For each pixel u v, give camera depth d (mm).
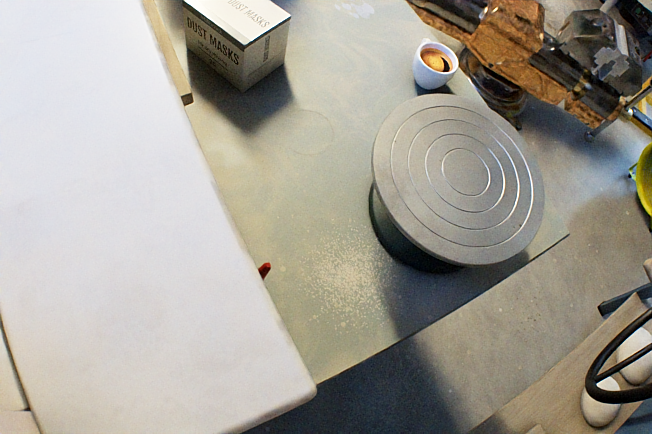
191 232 191
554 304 1452
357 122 648
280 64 663
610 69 1356
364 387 1248
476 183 507
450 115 539
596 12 1329
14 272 168
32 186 185
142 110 210
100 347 164
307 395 173
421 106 537
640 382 1134
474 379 1306
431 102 542
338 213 587
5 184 182
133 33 229
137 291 177
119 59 220
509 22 1369
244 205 569
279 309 526
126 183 194
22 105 200
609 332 1204
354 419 1206
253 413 166
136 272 180
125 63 220
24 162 188
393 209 475
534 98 1825
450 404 1263
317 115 641
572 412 1086
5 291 164
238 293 184
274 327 181
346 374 1256
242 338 177
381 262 570
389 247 571
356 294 549
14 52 212
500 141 538
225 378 170
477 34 1495
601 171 1740
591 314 1461
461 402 1270
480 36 1502
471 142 529
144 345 169
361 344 525
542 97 1608
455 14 1471
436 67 662
